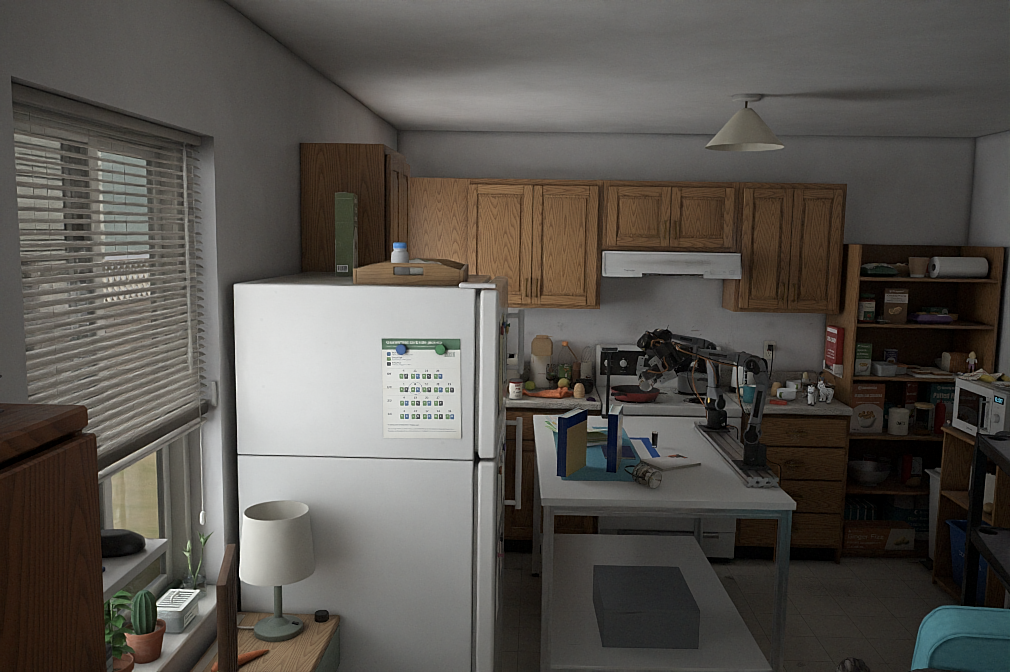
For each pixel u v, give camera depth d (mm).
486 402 2307
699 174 5056
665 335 3740
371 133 4299
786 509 3035
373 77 3351
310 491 2355
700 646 3287
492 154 5082
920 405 4767
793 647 3768
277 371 2316
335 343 2301
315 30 2579
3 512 771
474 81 3402
